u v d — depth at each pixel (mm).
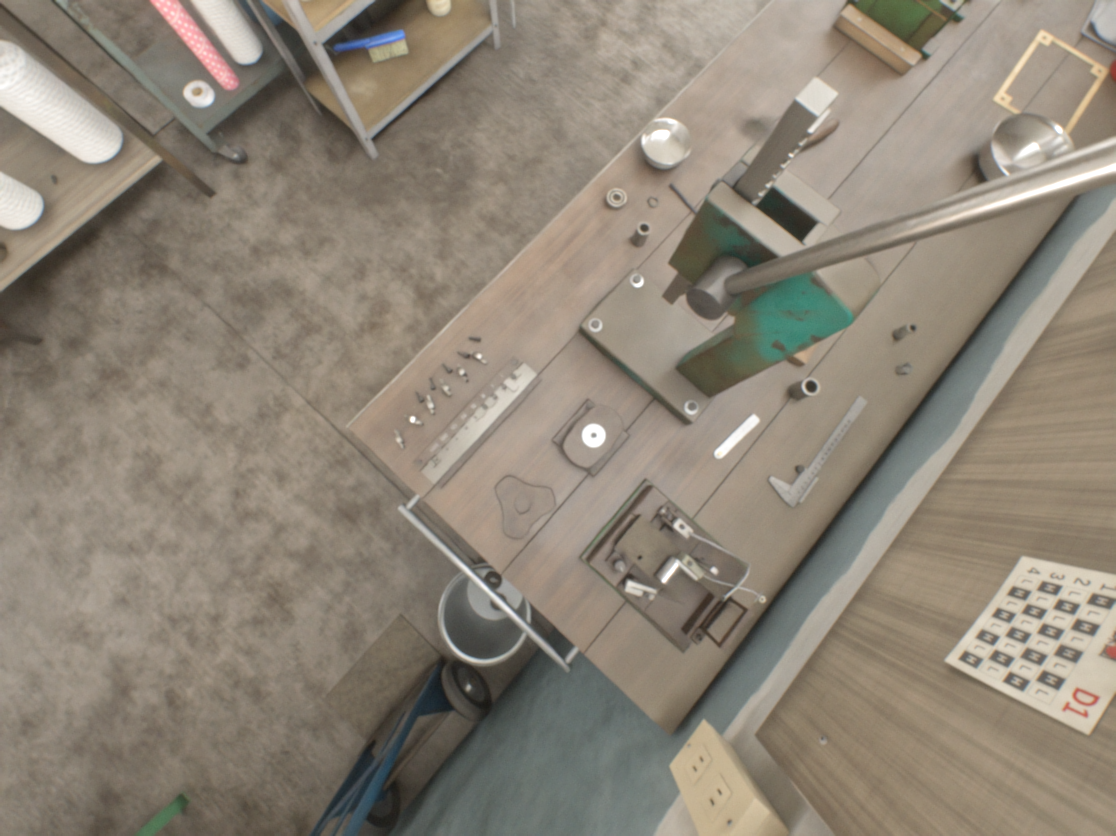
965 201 174
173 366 1492
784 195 310
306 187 1621
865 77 740
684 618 558
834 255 234
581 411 618
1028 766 258
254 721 1311
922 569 413
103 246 1561
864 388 644
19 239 1326
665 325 622
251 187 1615
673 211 687
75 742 1289
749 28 752
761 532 604
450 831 916
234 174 1623
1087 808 228
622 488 610
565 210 683
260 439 1456
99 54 1698
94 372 1481
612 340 616
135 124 1287
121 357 1493
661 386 606
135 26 1724
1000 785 261
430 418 621
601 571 549
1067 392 425
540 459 614
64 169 1370
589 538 597
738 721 500
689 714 577
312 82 1562
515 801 785
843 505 634
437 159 1655
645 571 528
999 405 485
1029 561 337
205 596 1368
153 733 1298
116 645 1337
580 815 608
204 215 1591
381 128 1582
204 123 1426
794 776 368
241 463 1441
